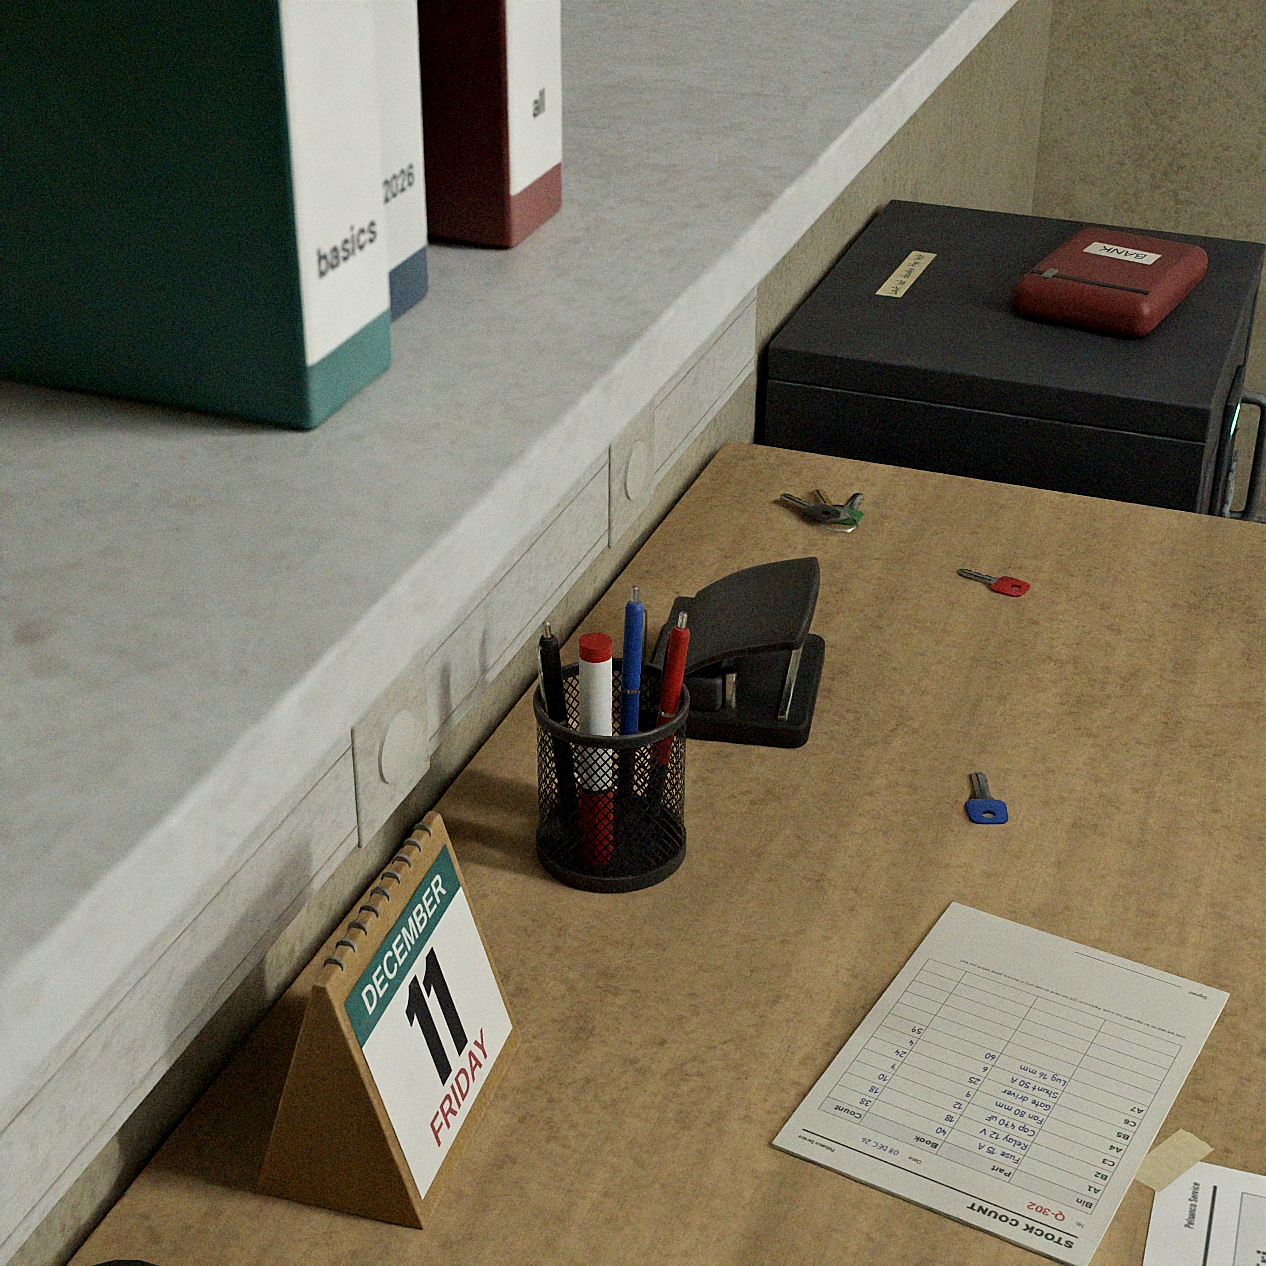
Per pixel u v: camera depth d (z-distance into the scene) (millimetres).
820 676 1307
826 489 1552
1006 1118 970
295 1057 881
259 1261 893
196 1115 970
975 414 1658
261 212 444
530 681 1336
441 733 1131
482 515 439
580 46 764
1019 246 1901
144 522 428
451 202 570
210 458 455
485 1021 982
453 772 1239
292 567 412
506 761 1231
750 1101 981
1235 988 1056
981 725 1269
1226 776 1223
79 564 412
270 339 458
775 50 761
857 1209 922
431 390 489
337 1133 895
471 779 1214
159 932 340
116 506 435
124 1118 877
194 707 367
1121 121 2803
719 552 1463
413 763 1096
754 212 602
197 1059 995
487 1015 985
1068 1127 965
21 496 438
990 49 2413
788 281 1756
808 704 1258
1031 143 2800
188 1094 993
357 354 479
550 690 1094
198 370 468
